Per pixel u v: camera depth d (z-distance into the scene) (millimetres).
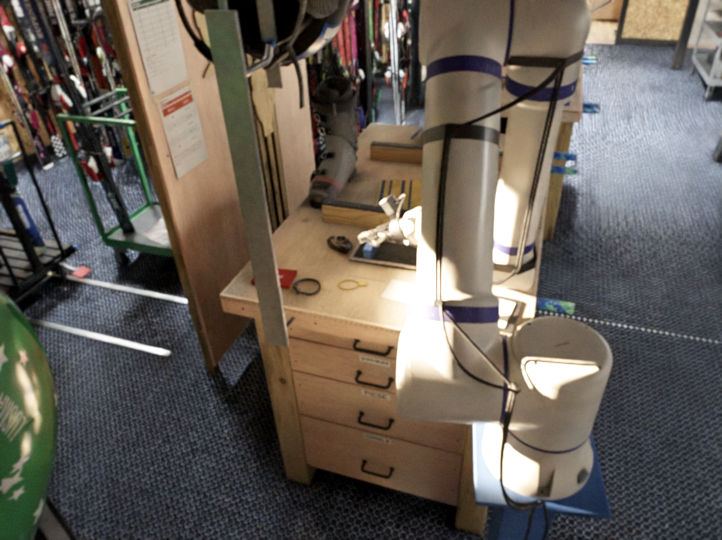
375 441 1712
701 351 2483
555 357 839
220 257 2282
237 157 412
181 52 1832
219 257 2275
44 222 3748
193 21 1870
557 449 892
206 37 1935
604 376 816
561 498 942
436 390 861
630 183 3899
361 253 1573
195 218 2067
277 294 482
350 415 1678
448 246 874
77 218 3768
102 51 3710
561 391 814
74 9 3683
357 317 1350
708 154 4254
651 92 5559
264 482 2029
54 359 2609
